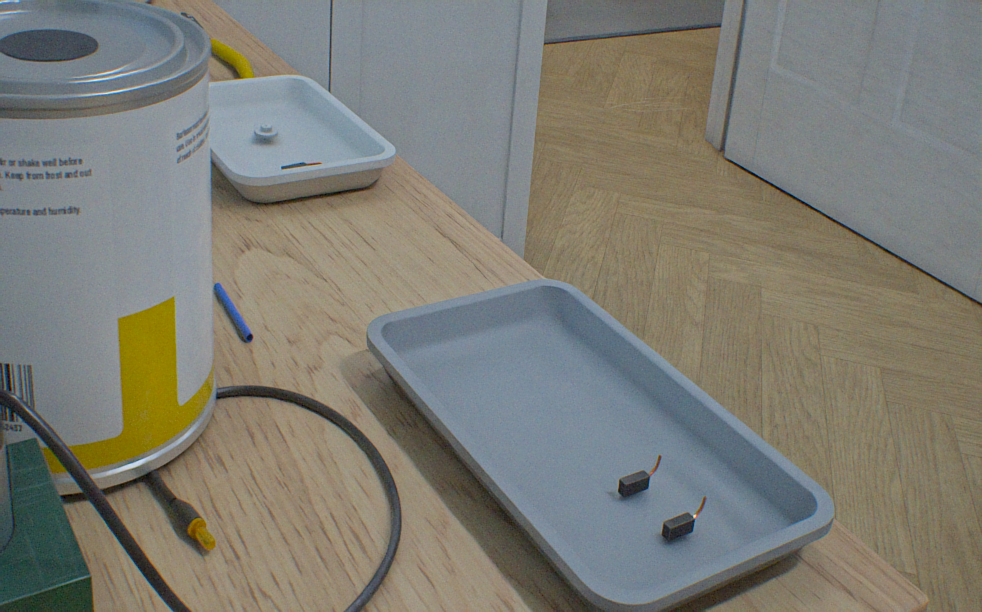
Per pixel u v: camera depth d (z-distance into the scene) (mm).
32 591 293
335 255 562
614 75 3617
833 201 2770
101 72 363
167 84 359
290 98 721
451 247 583
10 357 364
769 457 416
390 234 588
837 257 2611
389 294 534
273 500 399
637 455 439
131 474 393
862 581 393
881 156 2631
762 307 2363
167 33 402
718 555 393
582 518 403
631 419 460
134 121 353
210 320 420
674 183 2895
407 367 444
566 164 2933
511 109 2101
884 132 2614
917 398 2114
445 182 2076
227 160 598
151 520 384
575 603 370
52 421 374
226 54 785
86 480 288
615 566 383
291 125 697
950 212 2495
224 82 700
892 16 2553
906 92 2560
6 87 340
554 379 480
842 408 2059
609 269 2443
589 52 3806
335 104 686
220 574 366
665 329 2243
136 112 352
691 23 4231
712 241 2618
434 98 1999
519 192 2170
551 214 2657
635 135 3167
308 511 396
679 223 2686
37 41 382
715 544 398
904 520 1794
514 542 393
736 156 3030
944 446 1986
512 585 375
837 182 2751
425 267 561
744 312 2337
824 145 2770
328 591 364
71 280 358
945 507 1834
